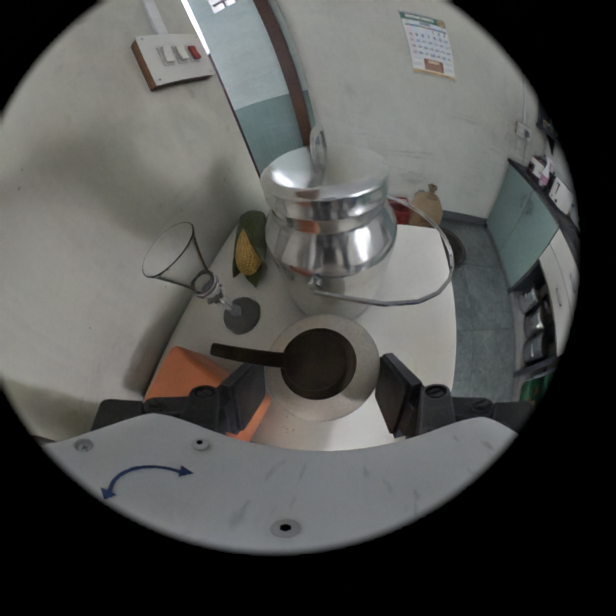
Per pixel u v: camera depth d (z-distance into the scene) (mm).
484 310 576
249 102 1093
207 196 328
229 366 202
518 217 376
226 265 329
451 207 1056
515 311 348
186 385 137
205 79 238
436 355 126
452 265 106
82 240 130
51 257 88
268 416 147
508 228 517
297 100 927
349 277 114
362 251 106
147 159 198
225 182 368
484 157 542
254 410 68
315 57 661
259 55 728
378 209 100
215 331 244
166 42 106
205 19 419
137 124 162
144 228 217
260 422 143
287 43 589
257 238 276
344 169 91
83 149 103
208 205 334
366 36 395
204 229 333
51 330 74
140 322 212
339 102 896
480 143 497
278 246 133
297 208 97
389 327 176
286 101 1018
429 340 142
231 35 582
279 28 476
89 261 140
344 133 1081
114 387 141
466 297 714
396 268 222
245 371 71
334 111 968
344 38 468
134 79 119
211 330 247
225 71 876
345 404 60
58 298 94
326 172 93
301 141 1225
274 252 139
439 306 161
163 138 212
